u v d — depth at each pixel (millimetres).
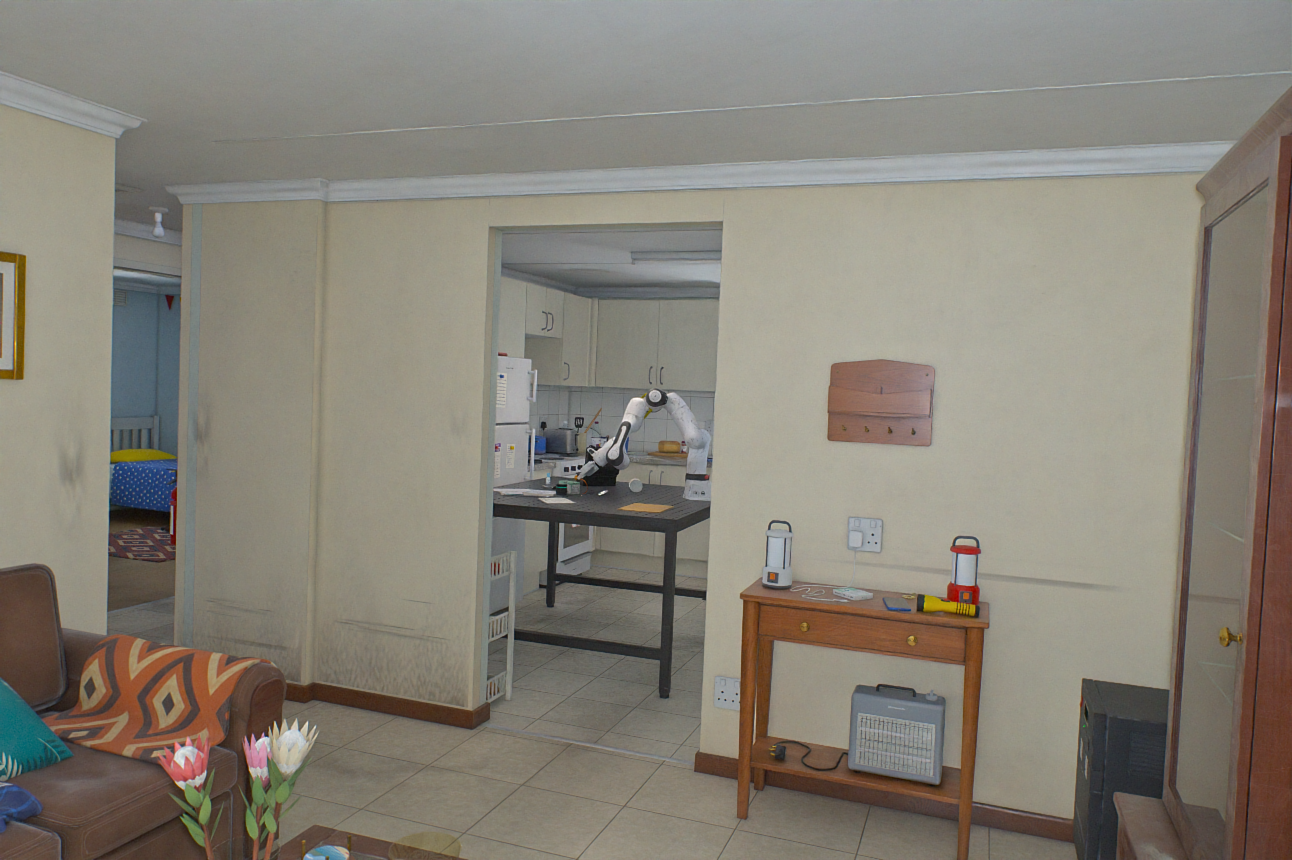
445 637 3942
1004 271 3152
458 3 2060
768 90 2567
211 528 4294
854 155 3225
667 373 7452
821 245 3361
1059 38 2116
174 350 9643
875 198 3292
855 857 2952
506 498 4847
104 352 3110
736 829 3107
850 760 3114
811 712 3414
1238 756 1567
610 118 2886
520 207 3772
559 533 6550
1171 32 2056
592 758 3646
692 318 7369
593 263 6375
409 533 3991
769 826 3138
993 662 3194
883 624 3009
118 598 5833
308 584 4120
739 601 3497
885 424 3287
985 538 3193
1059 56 2226
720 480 3511
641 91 2621
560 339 7186
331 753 3590
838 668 3376
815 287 3372
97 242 3064
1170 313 2985
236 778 2552
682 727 4019
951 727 3246
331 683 4150
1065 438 3100
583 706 4230
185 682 2642
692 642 5371
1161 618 3015
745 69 2407
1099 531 3071
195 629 4342
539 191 3732
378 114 2962
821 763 3188
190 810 1541
